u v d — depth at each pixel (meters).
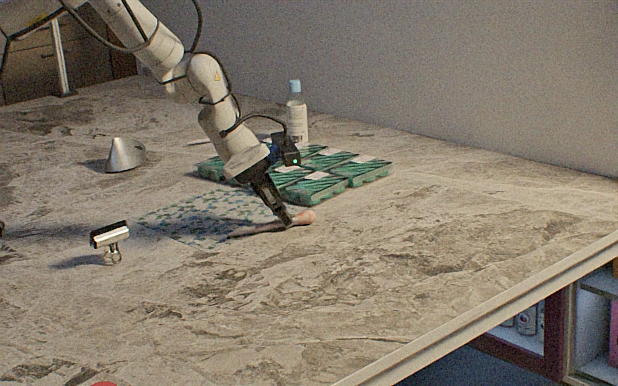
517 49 2.089
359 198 1.995
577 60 1.986
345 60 2.499
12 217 2.028
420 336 1.438
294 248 1.776
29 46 4.833
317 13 2.525
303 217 1.864
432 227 1.825
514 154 2.181
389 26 2.348
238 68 2.849
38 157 2.417
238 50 2.823
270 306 1.563
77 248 1.846
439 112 2.311
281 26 2.648
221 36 2.864
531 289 1.630
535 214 1.851
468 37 2.179
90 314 1.580
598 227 1.773
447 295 1.557
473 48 2.177
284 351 1.423
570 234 1.751
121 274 1.720
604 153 2.005
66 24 4.892
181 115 2.700
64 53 4.925
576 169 2.068
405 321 1.485
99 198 2.103
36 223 1.986
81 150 2.449
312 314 1.527
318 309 1.542
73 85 5.037
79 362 1.434
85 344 1.485
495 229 1.796
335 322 1.497
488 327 1.570
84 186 2.184
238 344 1.453
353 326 1.481
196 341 1.470
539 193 1.953
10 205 2.099
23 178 2.268
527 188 1.984
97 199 2.097
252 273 1.686
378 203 1.961
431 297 1.555
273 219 1.915
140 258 1.781
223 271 1.702
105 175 2.248
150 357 1.434
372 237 1.800
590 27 1.941
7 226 1.981
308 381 1.341
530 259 1.664
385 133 2.410
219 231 1.875
